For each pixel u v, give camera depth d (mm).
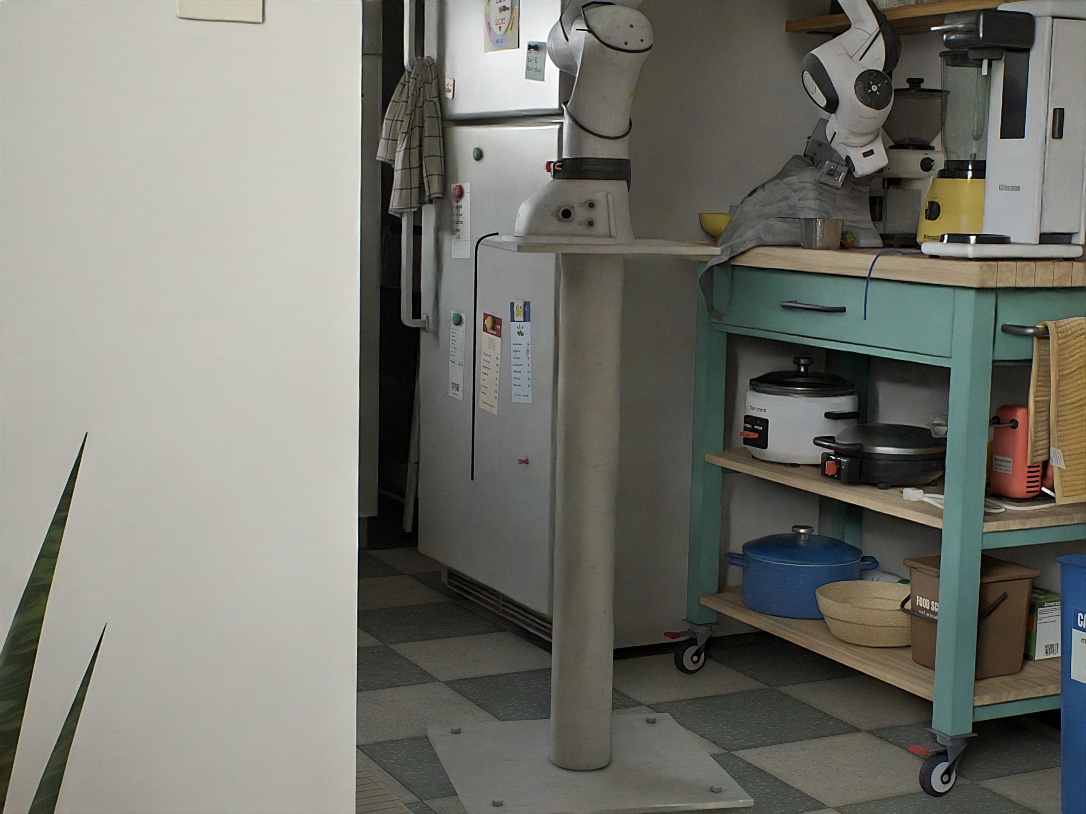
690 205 3631
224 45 1358
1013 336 2861
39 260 1313
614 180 2847
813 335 3186
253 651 1434
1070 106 2807
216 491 1401
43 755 1363
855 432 3189
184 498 1390
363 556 4667
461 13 3862
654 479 3677
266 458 1417
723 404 3543
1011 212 2856
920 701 3461
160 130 1343
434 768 3002
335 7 1396
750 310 3367
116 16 1317
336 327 1431
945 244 2817
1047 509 2995
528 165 3598
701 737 3203
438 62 3985
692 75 3593
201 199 1365
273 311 1404
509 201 3685
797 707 3401
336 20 1398
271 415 1415
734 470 3592
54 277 1320
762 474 3353
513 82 3644
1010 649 3021
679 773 2969
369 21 4507
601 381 2887
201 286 1374
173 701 1407
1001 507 2976
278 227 1397
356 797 2830
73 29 1304
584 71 2800
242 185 1379
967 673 2889
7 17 1281
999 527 2883
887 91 2935
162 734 1406
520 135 3625
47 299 1320
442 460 4059
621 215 2854
